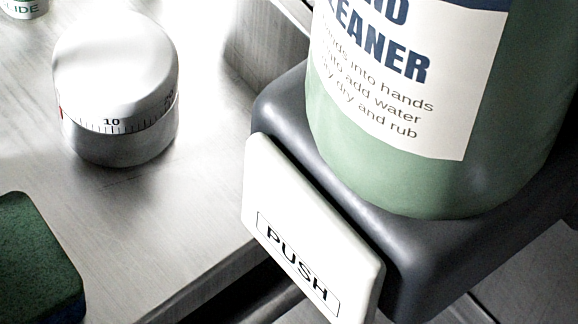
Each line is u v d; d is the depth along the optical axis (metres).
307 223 0.525
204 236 0.734
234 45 0.767
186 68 0.785
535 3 0.404
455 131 0.458
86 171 0.749
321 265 0.537
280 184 0.526
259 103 0.538
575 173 0.535
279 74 0.741
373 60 0.445
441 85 0.438
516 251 0.554
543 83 0.445
